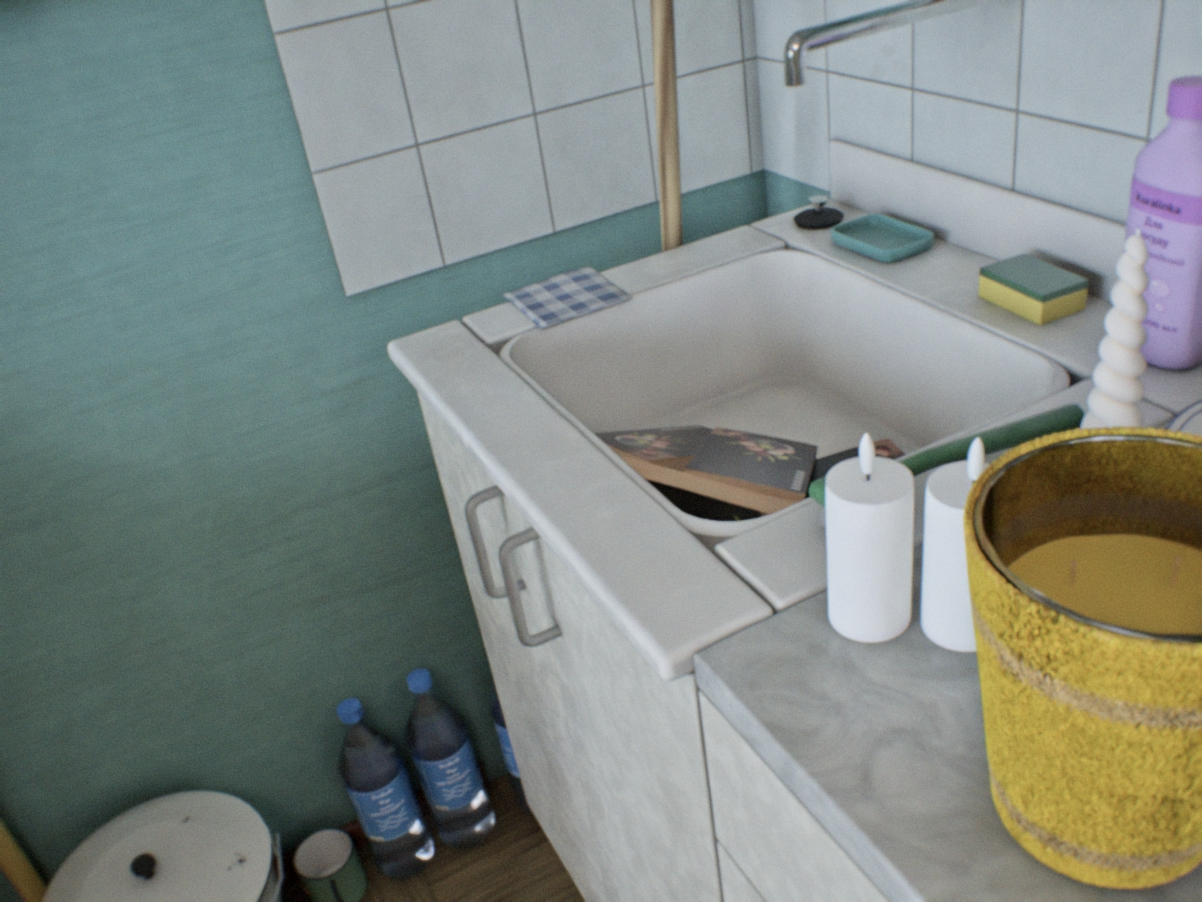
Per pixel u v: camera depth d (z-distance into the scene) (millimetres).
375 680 1488
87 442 1161
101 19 995
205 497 1254
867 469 587
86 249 1077
